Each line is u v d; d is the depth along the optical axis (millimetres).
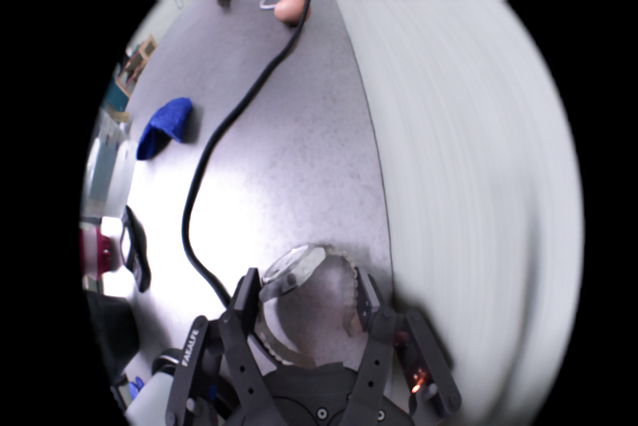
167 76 93
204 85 113
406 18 59
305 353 122
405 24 63
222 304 105
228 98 120
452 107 57
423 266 102
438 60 53
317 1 155
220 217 115
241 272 116
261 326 89
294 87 135
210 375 52
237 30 123
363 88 151
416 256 110
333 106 141
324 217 133
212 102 115
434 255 90
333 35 151
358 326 133
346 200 137
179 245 103
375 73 125
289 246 126
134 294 76
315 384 51
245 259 118
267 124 127
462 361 57
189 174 108
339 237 134
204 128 113
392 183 134
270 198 125
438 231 85
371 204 142
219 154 117
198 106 111
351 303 114
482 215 51
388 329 73
